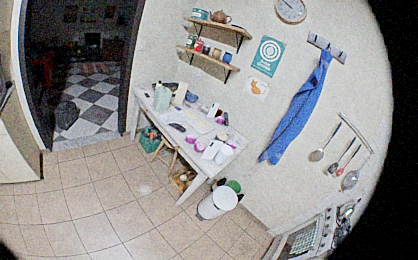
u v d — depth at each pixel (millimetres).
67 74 2764
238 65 1049
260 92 933
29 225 312
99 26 3635
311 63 574
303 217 504
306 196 560
